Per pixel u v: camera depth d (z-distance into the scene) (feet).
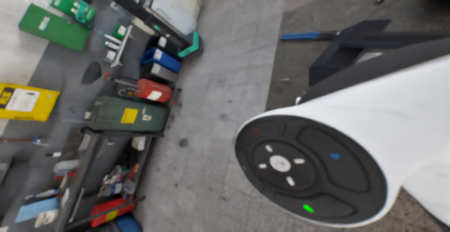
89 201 6.319
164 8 6.397
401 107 0.179
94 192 6.440
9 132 4.451
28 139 4.768
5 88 3.946
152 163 7.030
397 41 0.639
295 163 0.202
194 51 7.085
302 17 1.664
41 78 4.870
